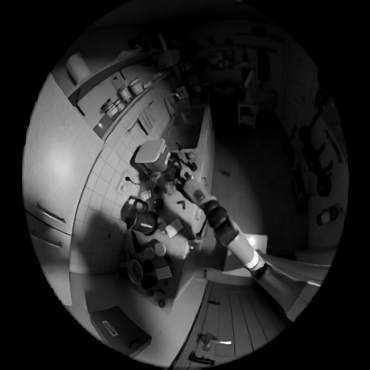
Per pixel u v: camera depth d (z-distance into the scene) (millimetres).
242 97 1570
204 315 358
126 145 730
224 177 1615
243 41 730
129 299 343
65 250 116
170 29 497
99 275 377
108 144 565
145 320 224
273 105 1637
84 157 242
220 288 781
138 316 234
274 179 1238
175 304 461
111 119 440
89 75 180
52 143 95
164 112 1189
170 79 1201
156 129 1086
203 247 1247
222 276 957
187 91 1203
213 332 186
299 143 983
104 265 459
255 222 1125
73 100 189
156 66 852
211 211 305
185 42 1125
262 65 944
